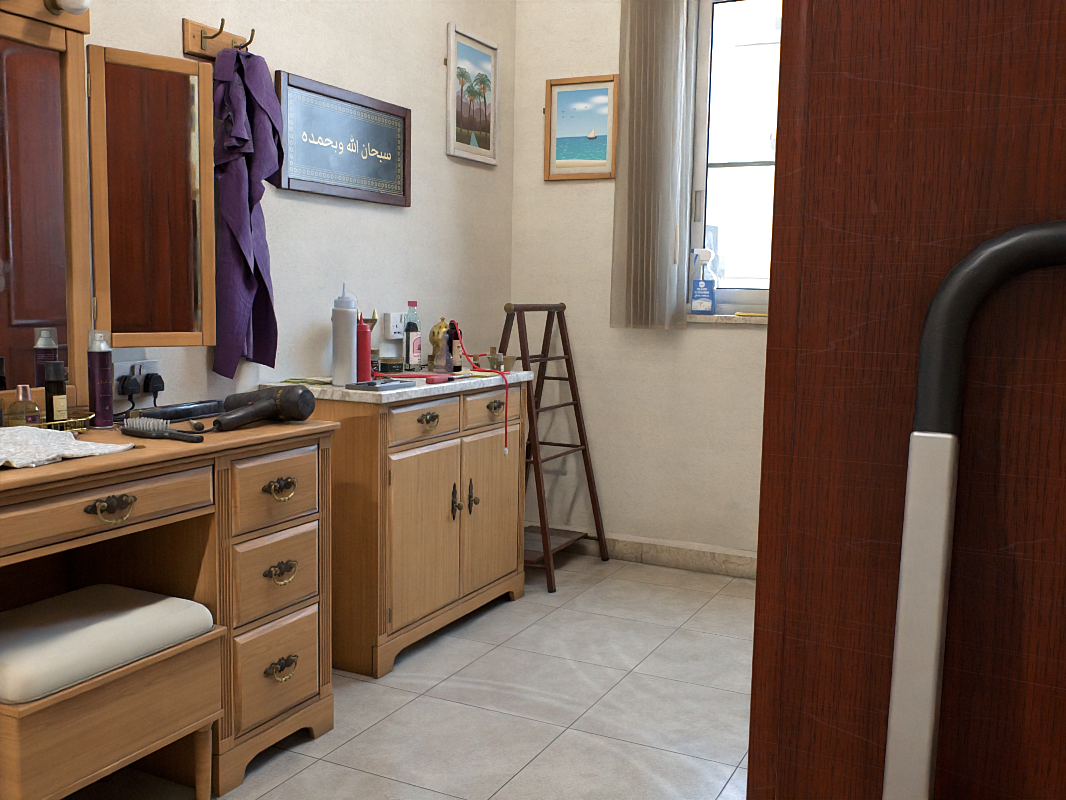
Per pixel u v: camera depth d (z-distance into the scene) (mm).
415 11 3479
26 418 2032
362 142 3241
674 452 3981
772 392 594
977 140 532
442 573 3080
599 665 2949
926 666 507
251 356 2781
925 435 514
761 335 3788
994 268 512
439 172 3683
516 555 3520
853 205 562
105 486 1836
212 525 2092
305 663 2372
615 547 4111
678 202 3786
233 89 2620
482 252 4002
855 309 567
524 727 2522
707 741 2464
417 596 2961
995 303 535
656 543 4033
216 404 2508
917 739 507
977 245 536
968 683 558
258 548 2200
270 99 2734
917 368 555
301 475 2314
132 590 2109
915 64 542
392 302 3472
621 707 2655
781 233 583
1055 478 530
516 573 3545
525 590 3668
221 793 2150
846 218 565
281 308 2967
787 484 595
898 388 560
